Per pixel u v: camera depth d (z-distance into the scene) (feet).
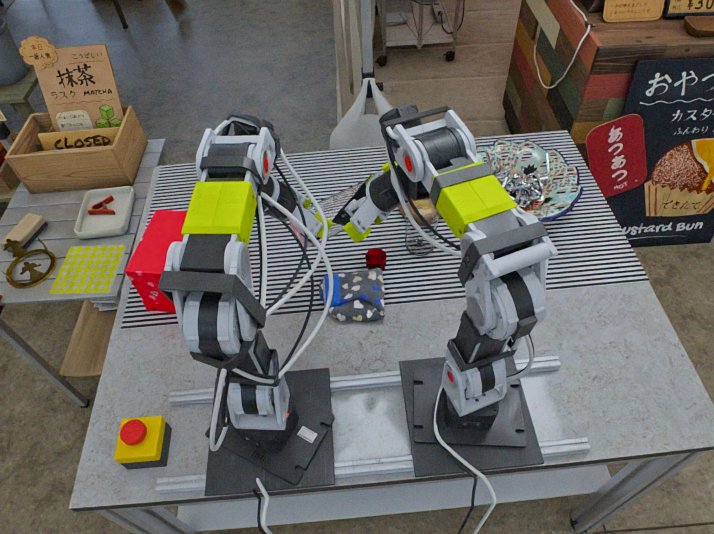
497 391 2.598
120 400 3.033
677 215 6.226
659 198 6.047
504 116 8.390
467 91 8.901
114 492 2.700
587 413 2.850
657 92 5.157
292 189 2.430
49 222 4.421
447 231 3.748
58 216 4.460
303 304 3.403
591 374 2.995
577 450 2.663
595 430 2.787
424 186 2.275
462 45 9.872
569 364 3.043
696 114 5.332
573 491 4.036
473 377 2.358
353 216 2.368
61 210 4.506
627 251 3.554
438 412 2.683
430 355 3.126
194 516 4.055
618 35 5.027
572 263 3.511
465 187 1.901
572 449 2.664
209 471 2.664
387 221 3.839
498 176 3.825
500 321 1.840
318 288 3.480
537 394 2.935
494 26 10.312
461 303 3.352
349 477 2.698
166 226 3.334
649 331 3.154
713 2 5.095
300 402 2.850
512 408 2.770
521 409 2.763
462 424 2.662
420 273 3.519
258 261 3.654
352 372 3.080
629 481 3.546
